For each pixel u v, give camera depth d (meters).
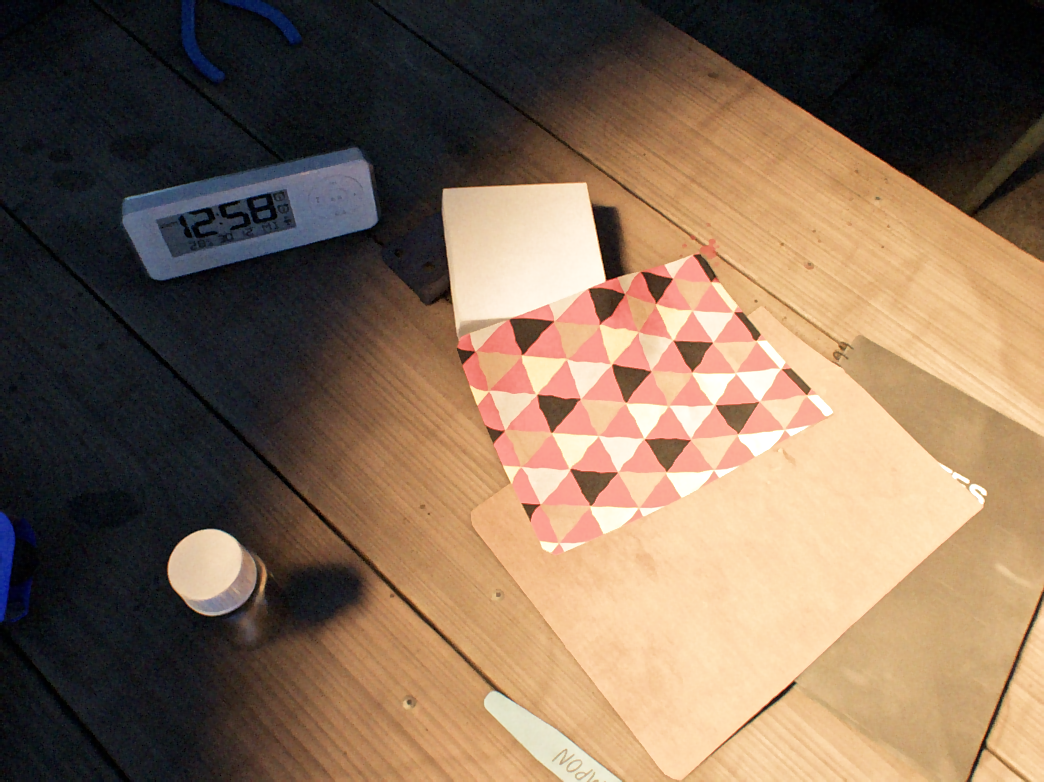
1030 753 0.448
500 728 0.439
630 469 0.504
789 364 0.537
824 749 0.443
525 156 0.611
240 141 0.602
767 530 0.480
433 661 0.452
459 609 0.465
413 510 0.489
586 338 0.515
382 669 0.449
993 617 0.466
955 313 0.569
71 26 0.642
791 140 0.630
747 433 0.512
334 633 0.456
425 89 0.634
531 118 0.630
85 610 0.455
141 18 0.651
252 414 0.510
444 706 0.443
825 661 0.451
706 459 0.506
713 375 0.536
